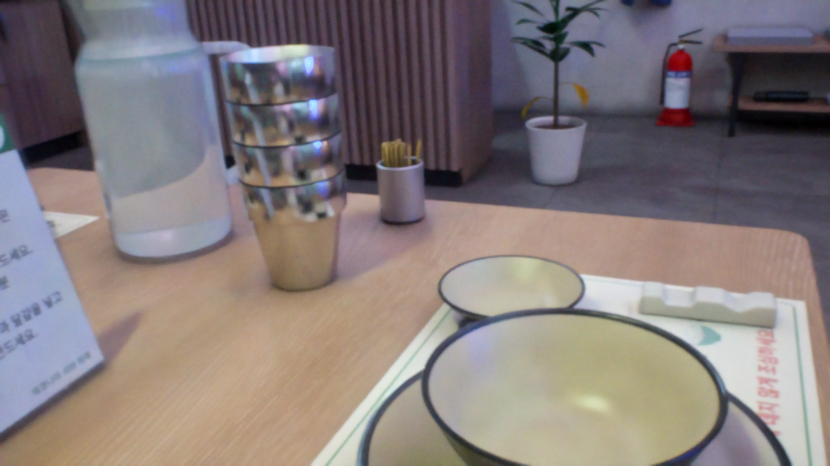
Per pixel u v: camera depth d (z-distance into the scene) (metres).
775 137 3.487
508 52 4.201
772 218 2.518
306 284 0.491
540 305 0.438
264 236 0.479
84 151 4.000
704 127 3.736
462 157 3.011
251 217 0.472
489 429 0.306
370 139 3.092
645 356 0.310
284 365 0.406
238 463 0.329
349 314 0.458
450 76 2.836
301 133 0.444
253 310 0.471
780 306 0.436
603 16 3.925
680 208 2.659
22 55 3.656
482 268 0.466
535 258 0.464
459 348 0.313
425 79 2.881
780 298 0.446
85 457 0.338
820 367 0.374
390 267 0.522
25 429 0.362
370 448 0.297
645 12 3.834
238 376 0.398
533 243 0.549
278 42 3.096
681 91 3.741
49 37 3.793
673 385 0.296
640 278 0.483
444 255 0.537
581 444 0.299
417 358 0.404
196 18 3.200
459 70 2.877
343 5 2.903
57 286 0.389
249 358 0.415
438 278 0.501
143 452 0.340
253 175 0.456
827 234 2.361
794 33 3.370
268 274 0.523
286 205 0.458
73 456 0.340
